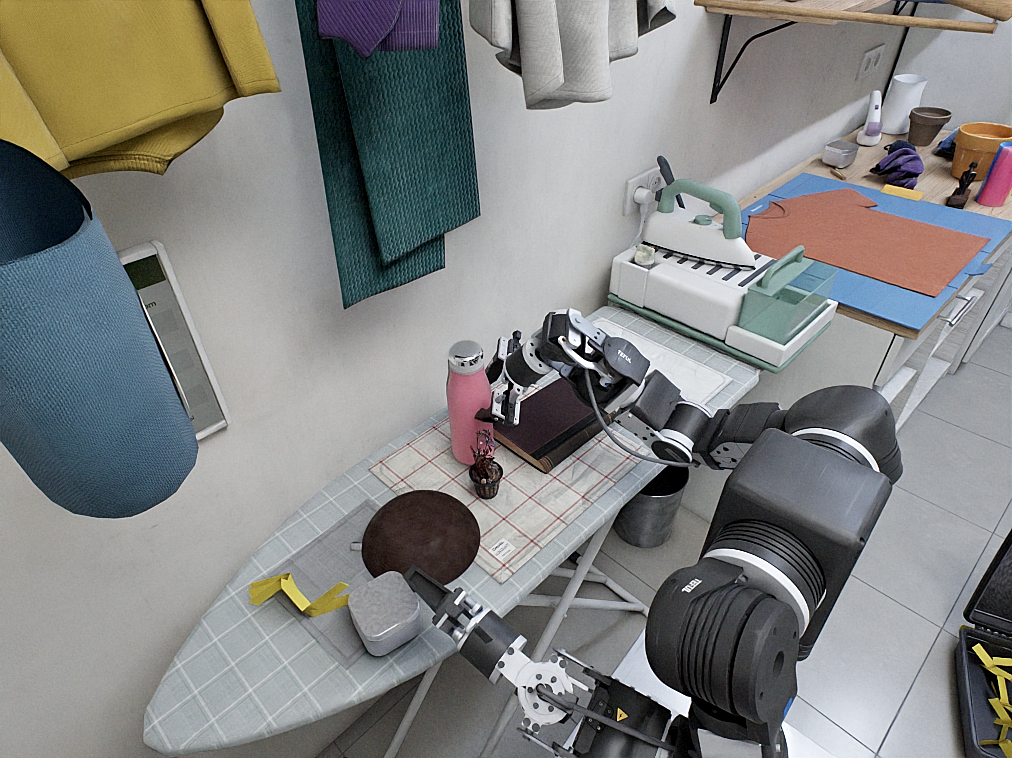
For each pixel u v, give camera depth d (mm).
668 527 1979
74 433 309
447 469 1078
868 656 1743
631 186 1466
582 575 1271
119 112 568
